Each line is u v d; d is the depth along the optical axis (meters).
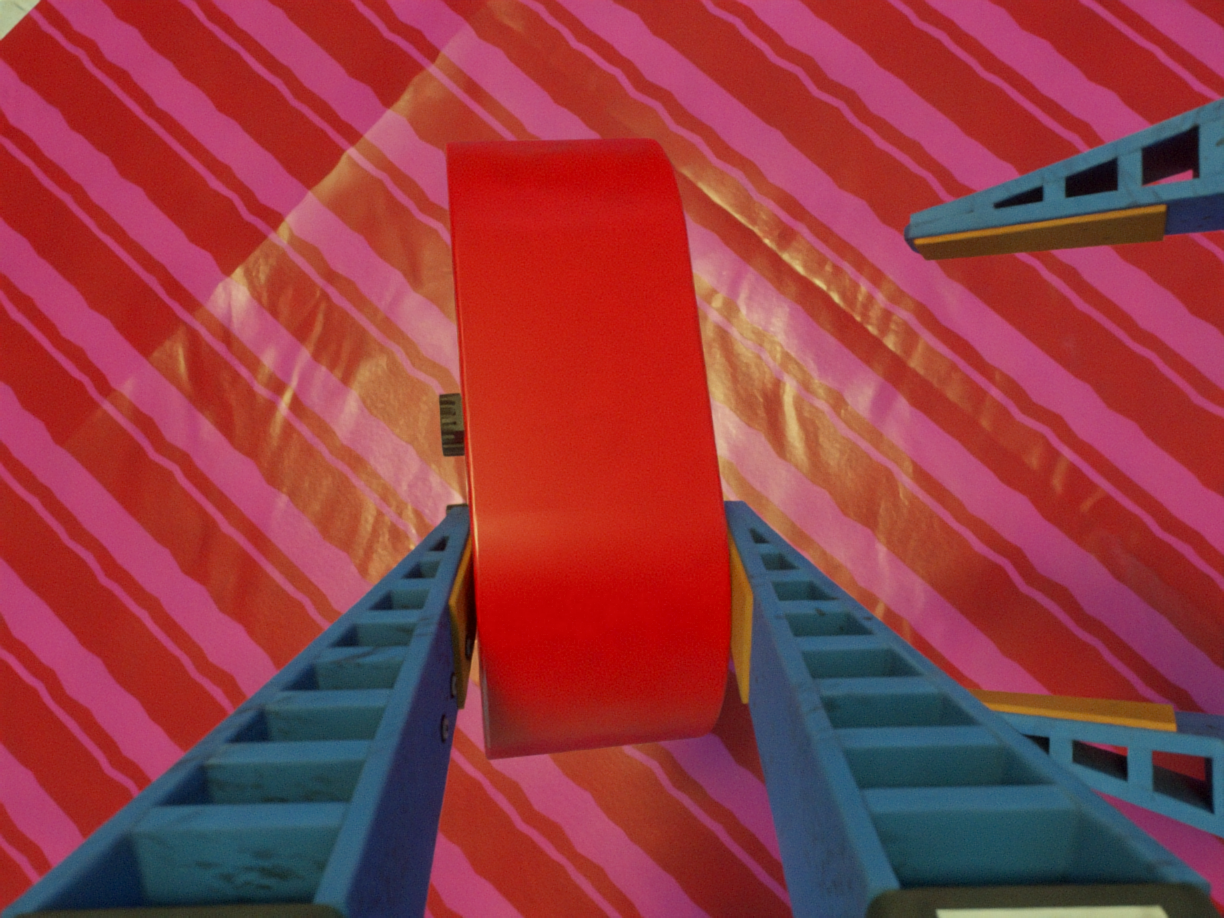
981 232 0.156
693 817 0.544
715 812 0.543
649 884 0.541
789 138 0.591
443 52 0.613
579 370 0.150
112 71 0.631
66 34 0.637
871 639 0.120
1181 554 0.542
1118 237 0.156
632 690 0.150
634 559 0.144
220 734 0.102
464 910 0.548
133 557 0.589
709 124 0.596
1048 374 0.561
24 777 0.576
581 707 0.150
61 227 0.620
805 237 0.582
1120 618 0.540
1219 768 0.134
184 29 0.631
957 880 0.092
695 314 0.155
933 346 0.568
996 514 0.552
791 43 0.599
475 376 0.148
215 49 0.628
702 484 0.147
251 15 0.629
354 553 0.579
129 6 0.636
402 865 0.100
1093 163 0.147
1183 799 0.138
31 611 0.589
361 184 0.608
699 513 0.146
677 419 0.150
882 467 0.562
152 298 0.609
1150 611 0.540
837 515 0.560
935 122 0.586
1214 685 0.533
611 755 0.553
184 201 0.616
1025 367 0.563
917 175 0.582
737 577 0.142
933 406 0.564
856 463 0.563
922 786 0.100
